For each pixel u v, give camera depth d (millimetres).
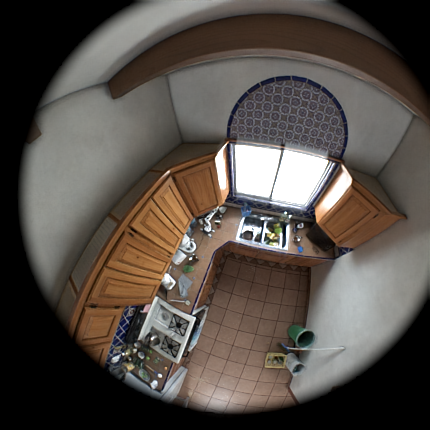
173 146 1253
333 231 1126
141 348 510
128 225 600
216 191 1368
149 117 811
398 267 368
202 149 1205
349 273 966
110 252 454
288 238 1697
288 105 791
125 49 153
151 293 767
